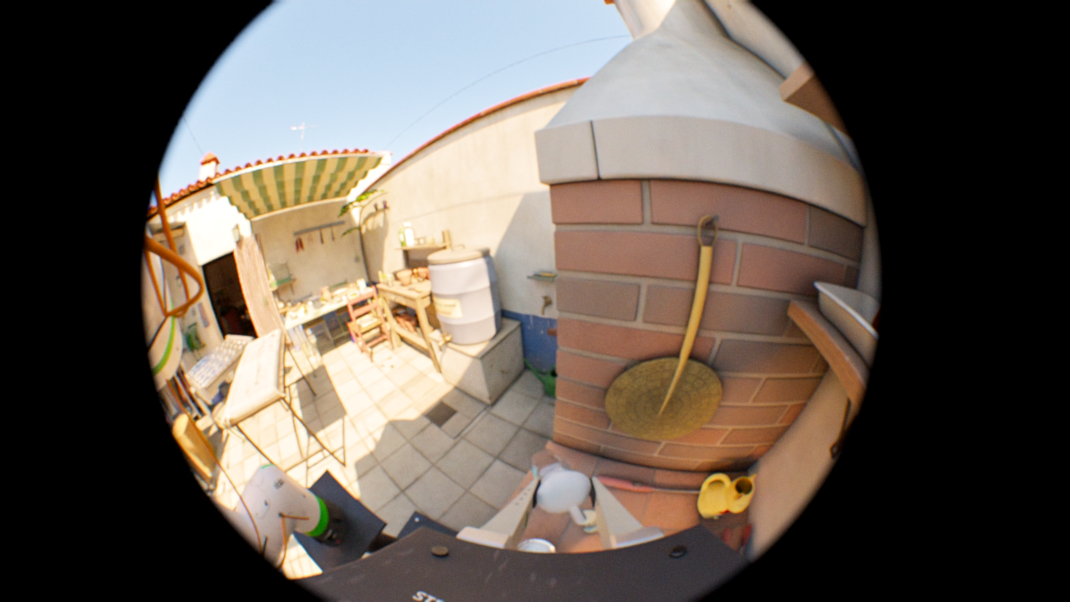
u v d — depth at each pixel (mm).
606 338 281
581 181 234
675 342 223
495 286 1504
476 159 1485
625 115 165
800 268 85
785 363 108
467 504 725
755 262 134
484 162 1457
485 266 1385
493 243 1660
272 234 1813
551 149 228
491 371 1470
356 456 911
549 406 1444
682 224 183
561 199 255
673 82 143
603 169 205
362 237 3306
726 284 167
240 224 1240
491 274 1445
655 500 203
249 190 839
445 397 1596
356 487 670
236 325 2117
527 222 1439
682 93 134
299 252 2296
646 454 294
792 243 90
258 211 1358
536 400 1522
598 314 278
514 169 1351
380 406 1446
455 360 1541
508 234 1557
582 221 250
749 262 140
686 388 211
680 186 169
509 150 1317
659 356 241
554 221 271
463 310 1363
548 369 1767
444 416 1398
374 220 2800
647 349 249
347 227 3016
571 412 364
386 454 997
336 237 2862
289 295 2185
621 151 185
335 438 1003
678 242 191
